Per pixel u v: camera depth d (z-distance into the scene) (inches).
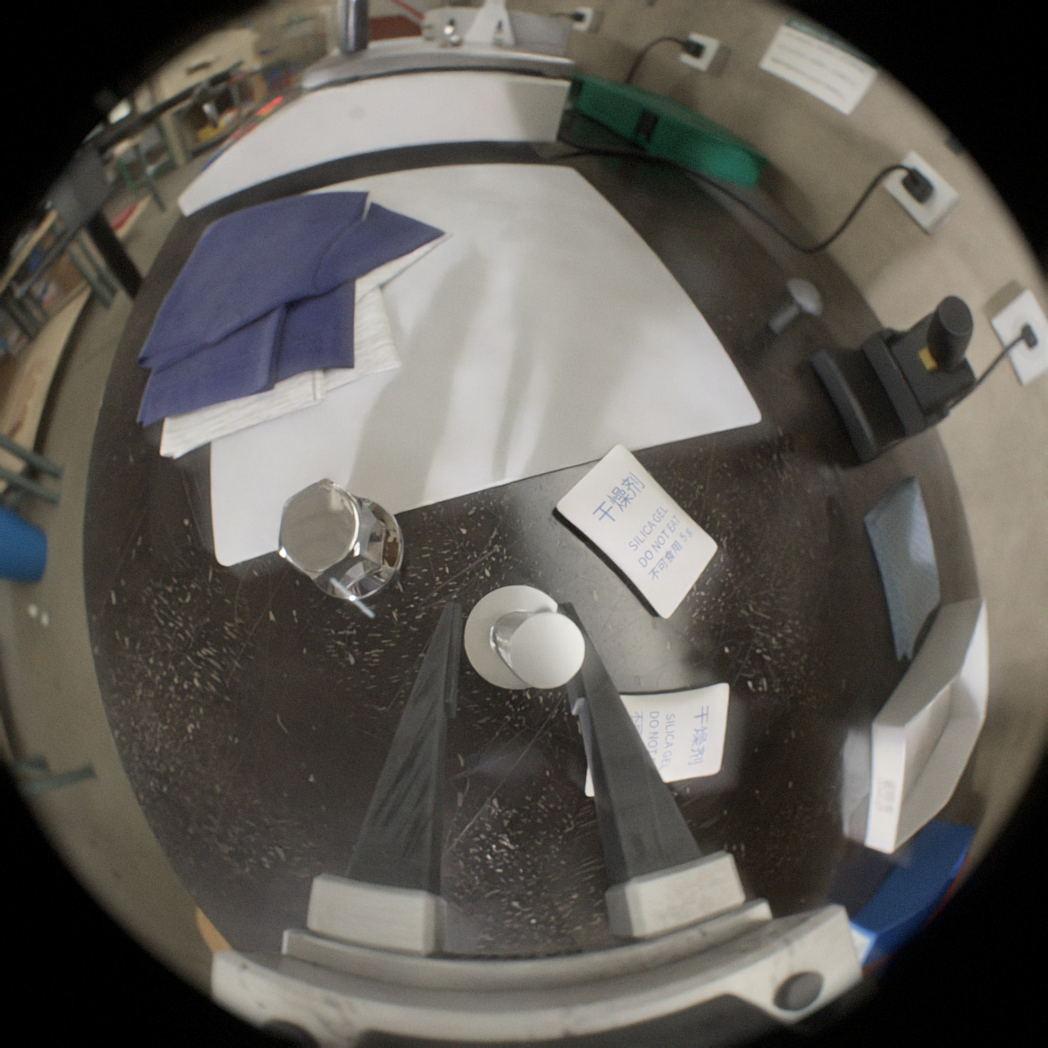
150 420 4.14
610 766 2.19
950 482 9.08
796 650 5.38
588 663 3.14
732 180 12.02
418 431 5.25
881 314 11.39
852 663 5.54
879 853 4.09
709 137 9.29
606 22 11.34
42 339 22.31
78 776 13.45
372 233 5.83
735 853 4.12
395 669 4.39
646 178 9.65
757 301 8.11
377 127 6.26
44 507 24.66
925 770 4.74
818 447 6.86
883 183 6.54
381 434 5.15
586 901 3.66
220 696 3.75
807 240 11.92
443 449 5.24
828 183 9.75
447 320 5.90
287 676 4.08
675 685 4.90
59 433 28.07
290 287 4.85
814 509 6.31
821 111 6.32
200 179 4.75
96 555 3.67
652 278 7.24
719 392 6.52
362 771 3.90
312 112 4.77
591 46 15.37
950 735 4.91
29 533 19.31
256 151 5.07
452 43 4.21
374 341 5.38
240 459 4.67
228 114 53.98
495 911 3.44
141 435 4.42
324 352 4.99
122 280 14.24
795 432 6.80
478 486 5.17
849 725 5.14
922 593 6.27
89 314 34.34
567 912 3.55
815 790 4.64
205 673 3.79
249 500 4.55
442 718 2.64
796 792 4.59
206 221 6.18
